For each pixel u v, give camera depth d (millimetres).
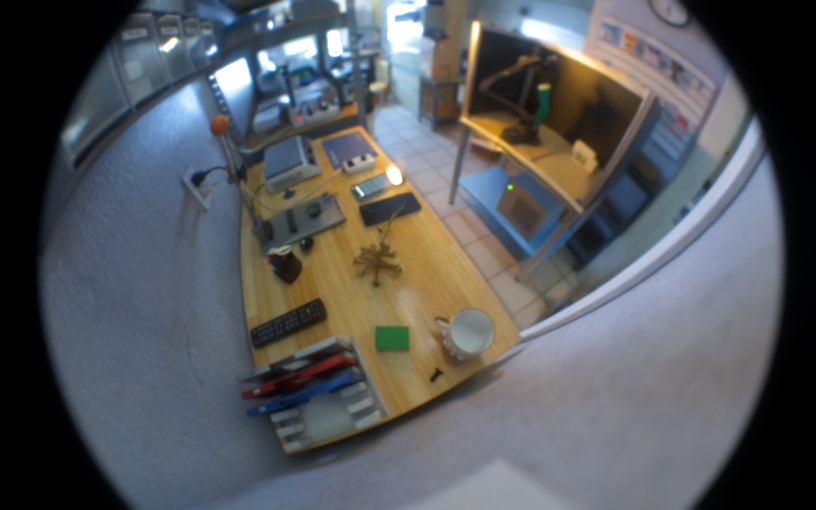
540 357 265
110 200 89
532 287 1404
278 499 108
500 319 436
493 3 2379
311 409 331
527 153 920
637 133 385
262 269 488
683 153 507
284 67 1418
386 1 2296
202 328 261
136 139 127
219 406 210
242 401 272
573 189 818
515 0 1966
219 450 152
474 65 831
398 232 547
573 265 1497
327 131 855
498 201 1494
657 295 115
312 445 299
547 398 135
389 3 2356
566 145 1056
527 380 211
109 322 72
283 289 463
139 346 112
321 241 532
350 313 440
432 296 462
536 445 85
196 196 339
